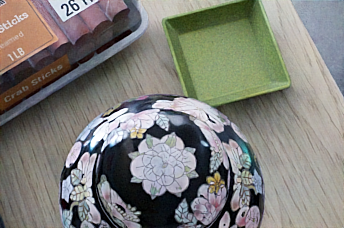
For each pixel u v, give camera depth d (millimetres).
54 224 526
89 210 412
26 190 534
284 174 544
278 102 564
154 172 384
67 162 440
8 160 542
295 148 551
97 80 567
